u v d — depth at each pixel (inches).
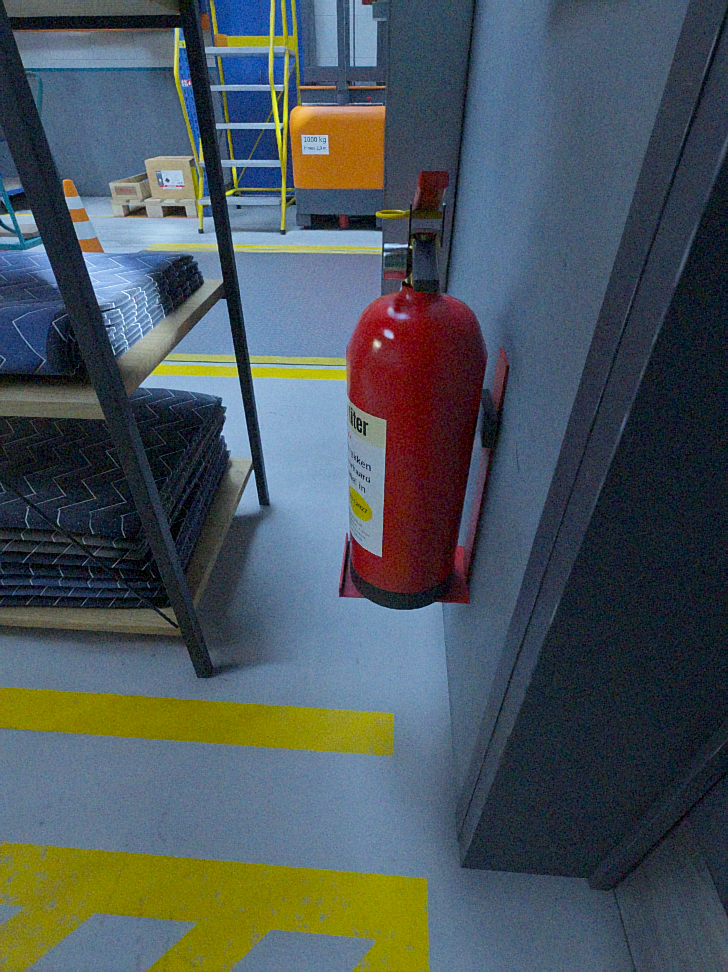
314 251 143.07
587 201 13.40
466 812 26.70
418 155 43.97
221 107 197.79
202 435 41.49
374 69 151.38
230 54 161.76
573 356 13.97
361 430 22.71
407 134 43.11
